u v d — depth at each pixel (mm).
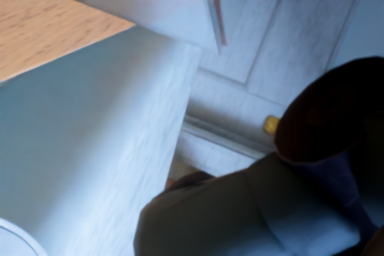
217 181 104
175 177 2344
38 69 858
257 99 2329
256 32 2307
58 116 824
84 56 874
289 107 103
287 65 2292
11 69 379
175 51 925
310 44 2266
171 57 918
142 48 893
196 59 1041
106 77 860
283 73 2299
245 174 102
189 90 1086
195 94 2373
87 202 801
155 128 960
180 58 939
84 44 470
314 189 97
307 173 96
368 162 90
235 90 2341
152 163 1038
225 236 102
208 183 105
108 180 831
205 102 2369
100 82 855
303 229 98
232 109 2352
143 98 875
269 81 2312
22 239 756
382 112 92
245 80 2338
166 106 971
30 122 817
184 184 113
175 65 929
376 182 90
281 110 2317
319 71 2272
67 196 782
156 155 1043
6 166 784
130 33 899
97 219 851
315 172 95
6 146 798
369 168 90
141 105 872
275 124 2323
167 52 913
